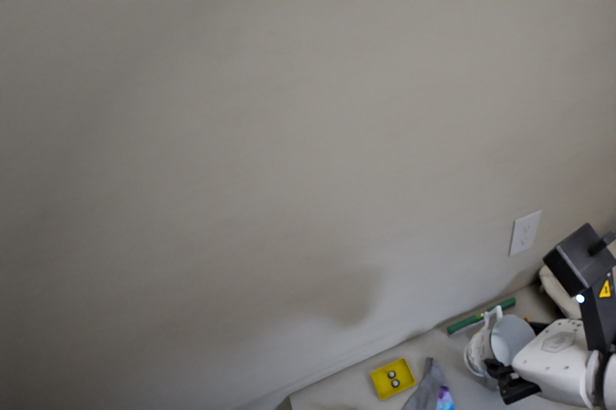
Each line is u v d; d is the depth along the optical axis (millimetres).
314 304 582
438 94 365
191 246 384
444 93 367
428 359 854
